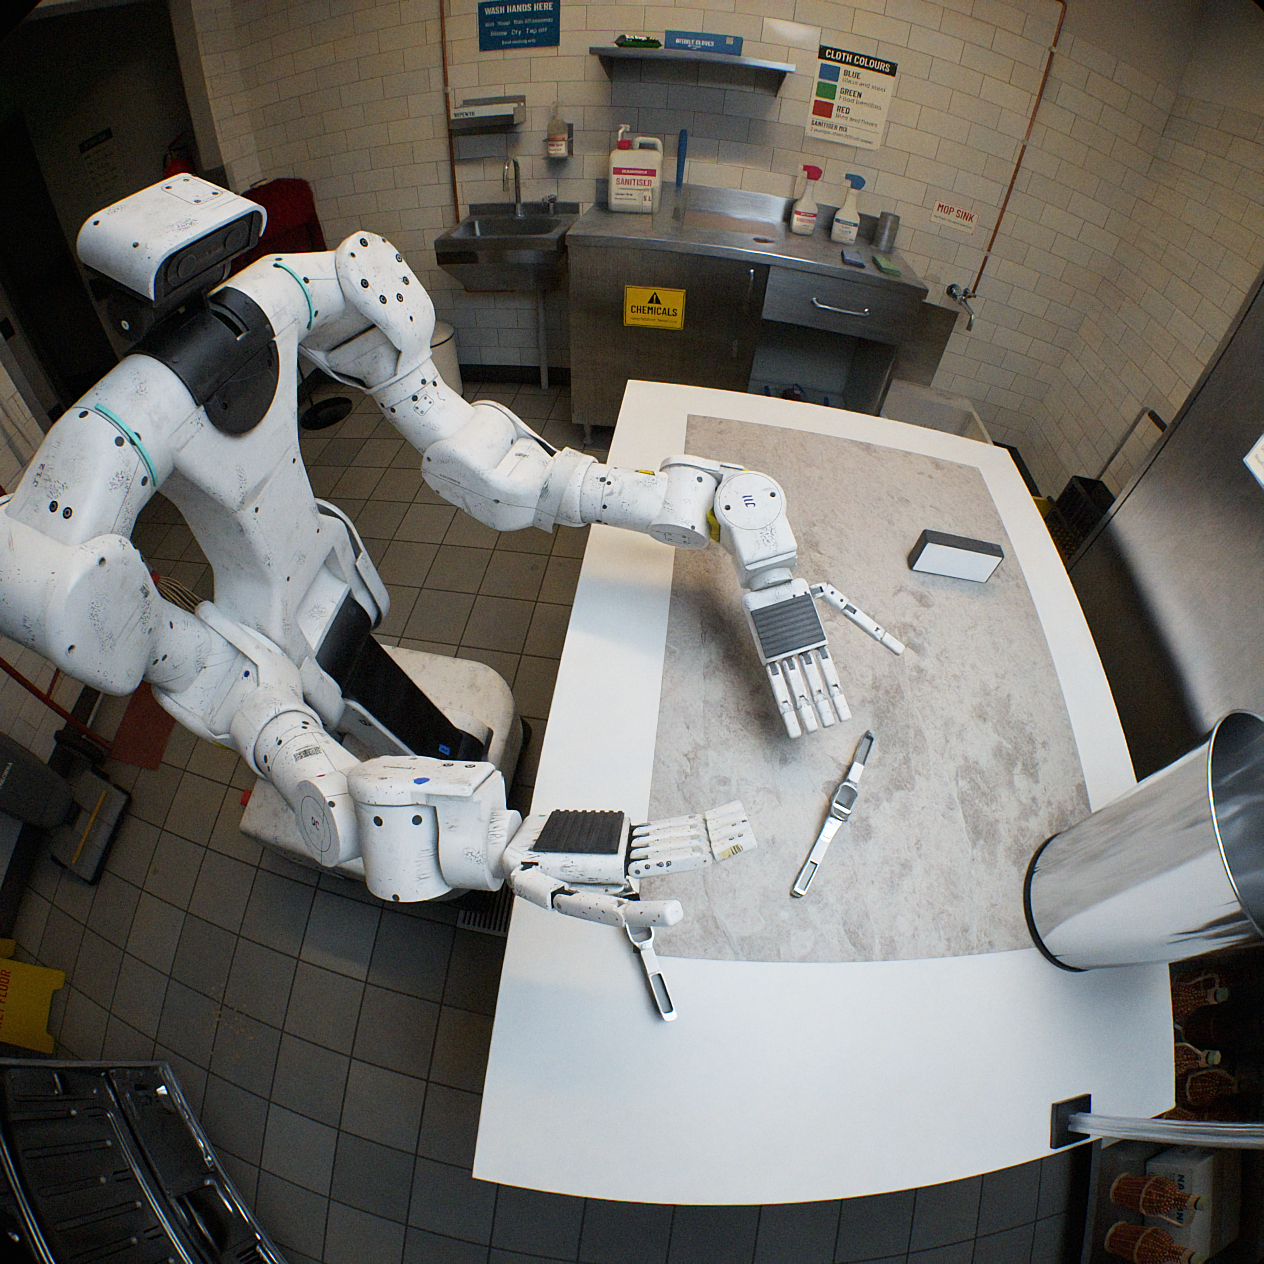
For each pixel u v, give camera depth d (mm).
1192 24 599
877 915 555
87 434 249
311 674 617
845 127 1412
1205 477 639
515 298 2164
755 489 623
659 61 1306
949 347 2072
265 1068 926
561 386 2526
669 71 1336
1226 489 592
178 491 389
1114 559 892
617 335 1783
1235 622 576
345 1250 682
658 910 266
